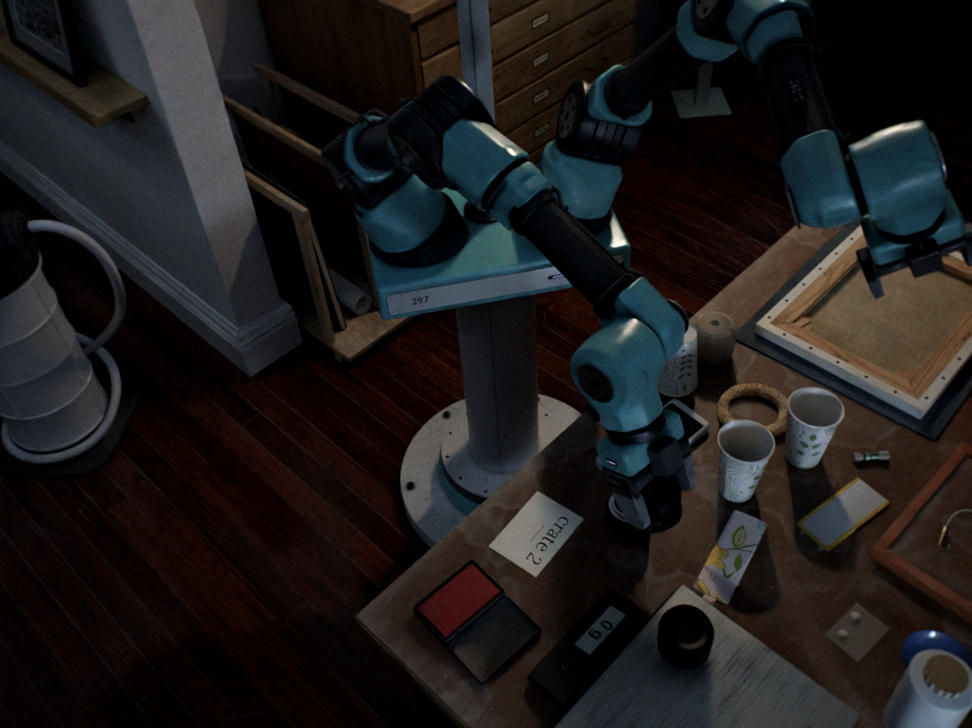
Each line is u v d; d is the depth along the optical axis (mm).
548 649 1217
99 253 2104
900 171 910
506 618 1249
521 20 2695
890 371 1522
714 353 1530
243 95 3013
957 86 3577
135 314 2899
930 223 968
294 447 2479
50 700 2015
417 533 2257
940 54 3756
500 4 2600
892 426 1449
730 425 1334
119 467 2465
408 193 1635
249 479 2411
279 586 2180
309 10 2692
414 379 2633
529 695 1175
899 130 925
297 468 2428
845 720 1096
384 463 2423
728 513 1352
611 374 990
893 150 915
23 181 3352
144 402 2628
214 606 2153
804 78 1033
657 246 2994
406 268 1686
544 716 1155
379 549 2238
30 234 2071
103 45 2151
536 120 2971
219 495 2380
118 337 2828
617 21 3043
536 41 2801
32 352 2242
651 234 3040
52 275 3060
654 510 1087
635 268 2923
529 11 2703
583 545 1327
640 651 1170
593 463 1430
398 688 1987
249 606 2148
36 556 2280
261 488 2388
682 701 1122
